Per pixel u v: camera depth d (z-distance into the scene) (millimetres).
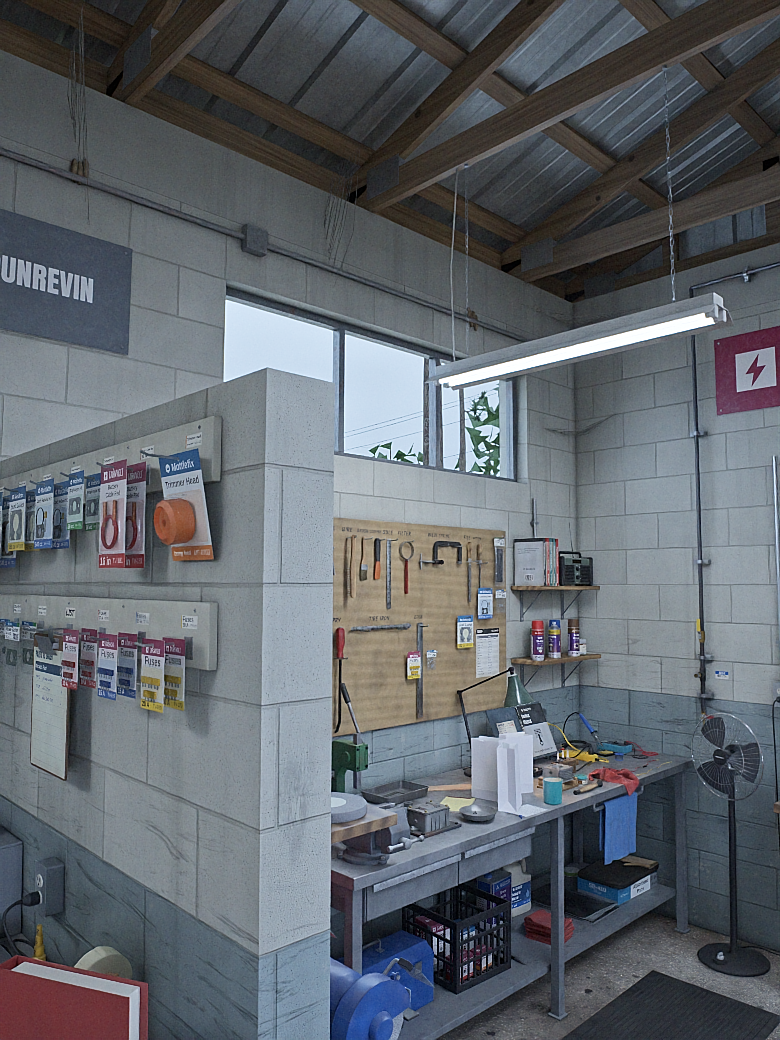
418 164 3427
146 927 1519
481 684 4016
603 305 4701
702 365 4229
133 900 1564
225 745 1347
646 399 4462
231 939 1301
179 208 2955
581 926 3631
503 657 4155
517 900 3757
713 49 3560
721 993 3377
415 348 3944
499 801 3146
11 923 1990
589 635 4644
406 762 3635
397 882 2554
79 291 2659
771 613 3891
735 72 3644
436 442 4015
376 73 3280
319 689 1361
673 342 4360
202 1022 1354
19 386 2508
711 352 4196
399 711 3597
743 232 4303
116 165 2781
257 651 1292
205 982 1353
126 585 1663
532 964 3263
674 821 4190
